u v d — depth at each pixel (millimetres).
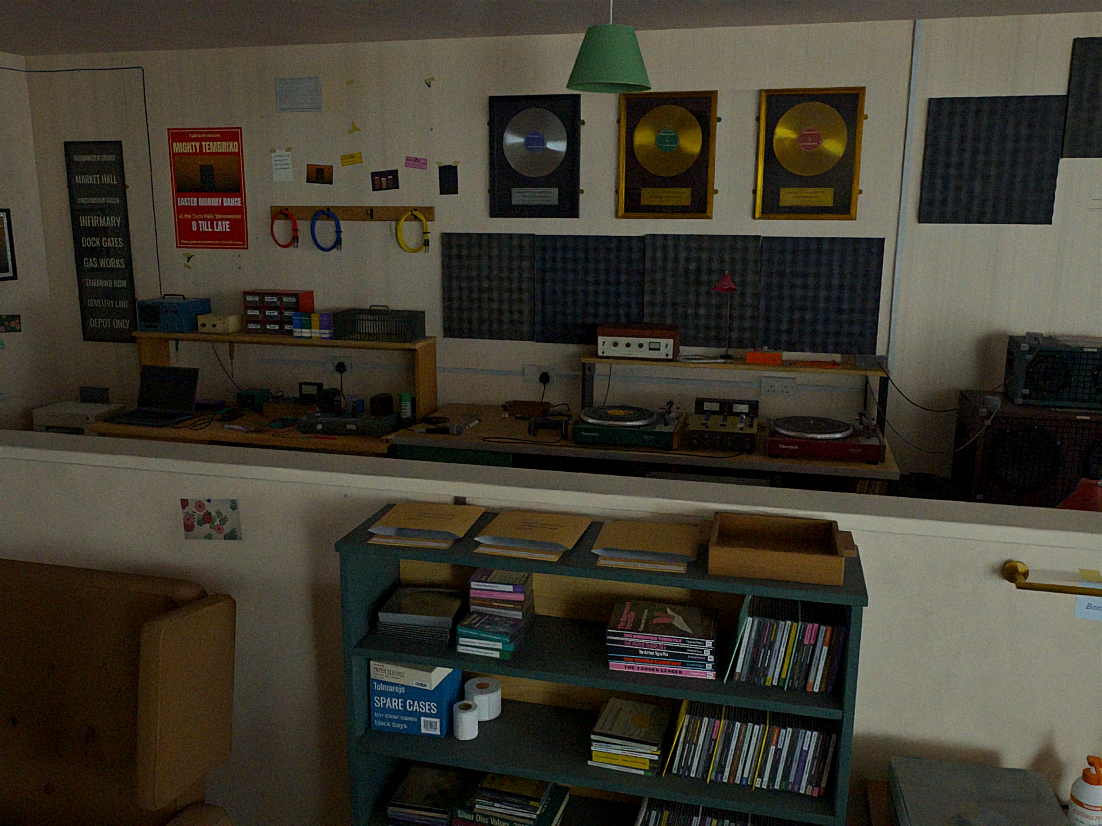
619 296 4264
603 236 4224
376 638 1755
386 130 4401
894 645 1705
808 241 4013
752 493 1787
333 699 2037
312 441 4073
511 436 3912
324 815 2107
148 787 1708
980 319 3923
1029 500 3591
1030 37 3671
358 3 3506
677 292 4184
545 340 4385
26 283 4900
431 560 1634
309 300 4539
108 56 4683
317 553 1972
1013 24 3676
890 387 4053
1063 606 1617
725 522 1696
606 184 4196
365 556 1754
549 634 1775
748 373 4209
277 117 4524
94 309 4999
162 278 4863
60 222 4949
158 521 2057
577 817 1853
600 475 1901
